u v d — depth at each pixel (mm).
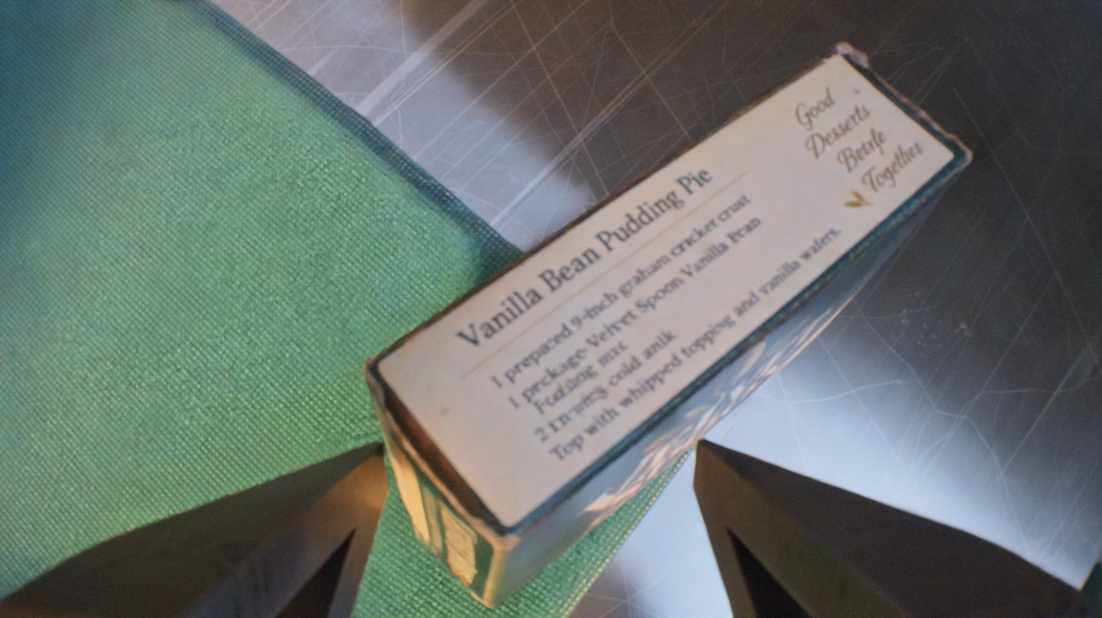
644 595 208
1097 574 373
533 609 204
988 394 227
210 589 79
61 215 223
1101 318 235
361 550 130
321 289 222
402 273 224
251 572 87
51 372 211
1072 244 241
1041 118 252
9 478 203
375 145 233
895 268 234
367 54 242
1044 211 243
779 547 105
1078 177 247
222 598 80
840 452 220
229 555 88
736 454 132
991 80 254
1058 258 239
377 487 138
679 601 208
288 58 240
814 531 96
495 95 240
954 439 223
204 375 214
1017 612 71
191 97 234
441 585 204
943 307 232
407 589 203
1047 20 263
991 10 262
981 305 233
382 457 141
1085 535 218
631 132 240
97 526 202
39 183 225
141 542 88
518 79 242
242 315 219
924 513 217
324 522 112
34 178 225
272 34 242
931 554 86
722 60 248
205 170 228
